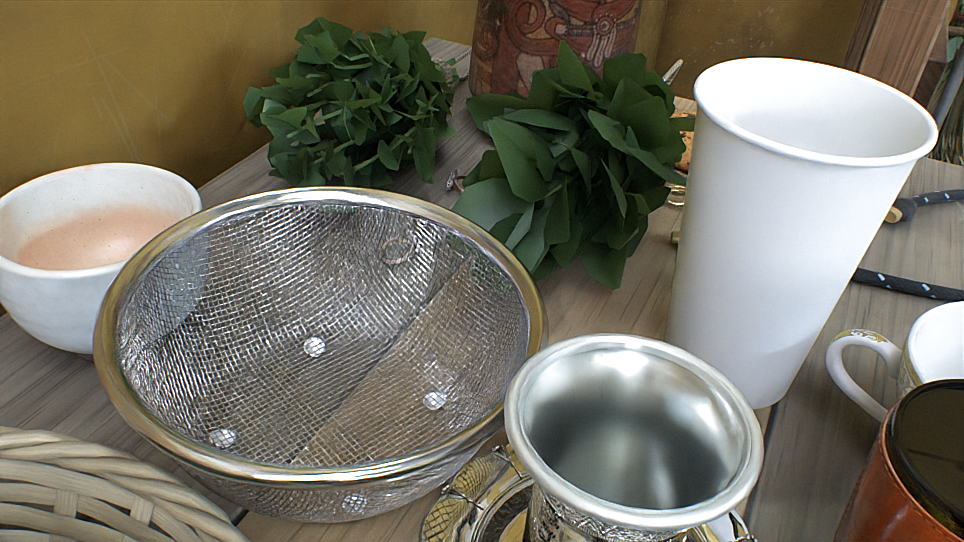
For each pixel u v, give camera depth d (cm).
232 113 52.6
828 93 34.9
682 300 36.0
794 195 29.4
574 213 42.7
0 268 31.7
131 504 28.0
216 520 25.7
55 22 38.7
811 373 39.7
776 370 35.5
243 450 32.7
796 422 37.0
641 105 40.9
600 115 40.4
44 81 39.2
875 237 50.0
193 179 51.1
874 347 33.6
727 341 34.8
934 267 47.8
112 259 39.4
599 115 40.3
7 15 36.4
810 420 37.2
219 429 33.3
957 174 57.4
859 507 24.3
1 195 38.9
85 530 28.2
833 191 29.0
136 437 33.7
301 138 47.5
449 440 25.9
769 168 29.2
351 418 34.6
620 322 41.8
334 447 34.1
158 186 38.2
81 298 31.9
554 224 38.3
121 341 28.9
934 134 29.8
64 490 28.3
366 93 42.9
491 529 30.7
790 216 30.0
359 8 62.4
